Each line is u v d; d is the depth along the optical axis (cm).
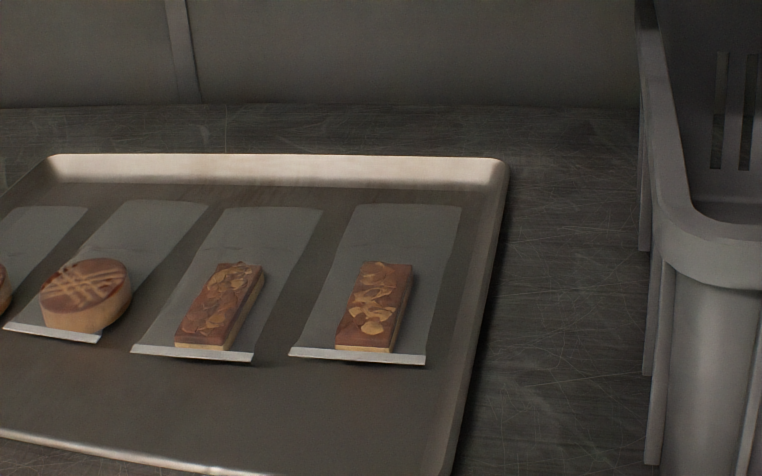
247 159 62.7
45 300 47.1
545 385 40.9
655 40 41.2
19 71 85.8
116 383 43.6
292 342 45.5
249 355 42.4
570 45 70.5
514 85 73.4
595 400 39.6
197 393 42.4
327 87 77.9
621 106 71.7
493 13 71.0
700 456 30.1
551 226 53.6
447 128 68.1
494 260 50.8
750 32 48.8
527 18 70.4
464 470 36.6
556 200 56.5
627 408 38.9
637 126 65.6
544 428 38.4
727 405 28.7
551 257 50.6
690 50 50.3
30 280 53.5
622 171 59.2
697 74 50.8
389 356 41.4
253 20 76.7
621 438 37.2
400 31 73.8
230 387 42.7
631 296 46.4
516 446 37.6
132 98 83.7
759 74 49.7
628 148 62.3
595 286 47.6
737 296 26.6
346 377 42.6
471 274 49.3
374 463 37.3
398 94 76.5
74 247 56.7
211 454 38.6
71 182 66.1
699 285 27.2
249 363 44.2
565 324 44.8
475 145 64.9
